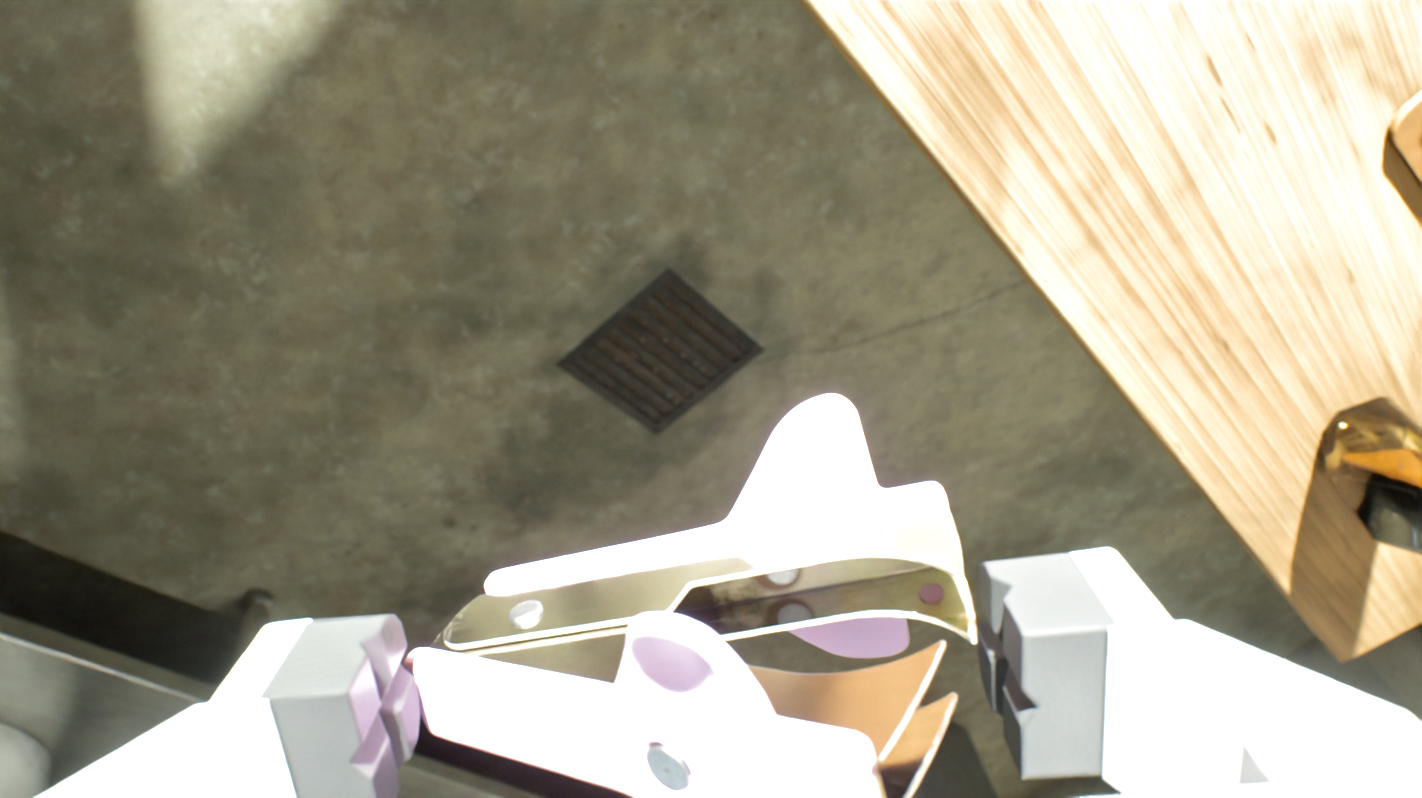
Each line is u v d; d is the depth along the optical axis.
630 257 1.224
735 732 0.094
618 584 0.130
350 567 1.483
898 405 1.481
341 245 1.140
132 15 0.944
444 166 1.102
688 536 0.134
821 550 0.124
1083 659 0.100
